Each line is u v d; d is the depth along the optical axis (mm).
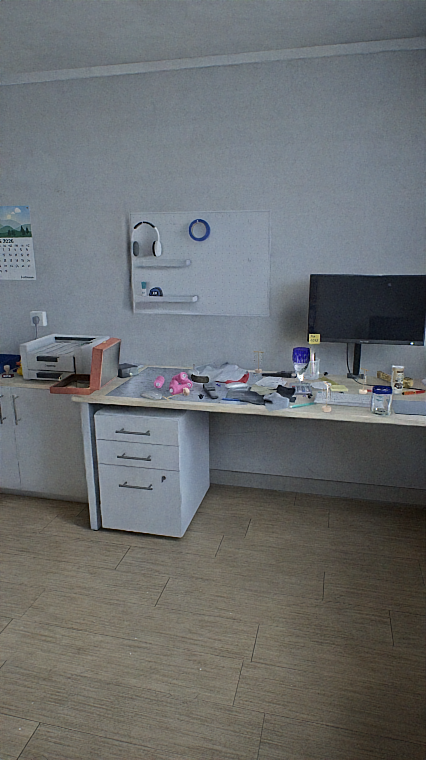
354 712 1604
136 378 2695
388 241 2550
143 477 2455
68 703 1643
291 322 2767
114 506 2538
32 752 1486
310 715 1595
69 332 3094
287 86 2476
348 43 2357
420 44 2293
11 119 2837
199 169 2672
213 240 2724
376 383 2574
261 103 2522
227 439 3034
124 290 2942
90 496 2568
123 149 2737
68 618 2013
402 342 2409
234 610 2050
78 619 2007
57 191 2883
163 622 1988
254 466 3039
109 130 2728
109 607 2072
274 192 2615
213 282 2783
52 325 3109
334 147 2497
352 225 2570
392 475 2856
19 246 3022
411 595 2129
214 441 3057
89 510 2592
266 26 2167
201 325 2889
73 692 1682
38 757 1471
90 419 2465
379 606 2066
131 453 2436
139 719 1586
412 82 2352
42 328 3130
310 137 2511
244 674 1747
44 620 2003
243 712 1607
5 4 1949
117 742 1513
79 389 2414
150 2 1941
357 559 2371
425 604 2076
